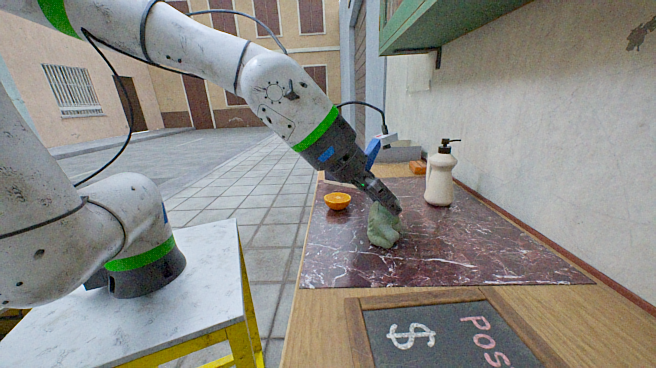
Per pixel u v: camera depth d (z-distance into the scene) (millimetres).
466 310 316
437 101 924
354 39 5119
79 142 8176
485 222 539
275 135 8602
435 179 614
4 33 6447
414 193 716
